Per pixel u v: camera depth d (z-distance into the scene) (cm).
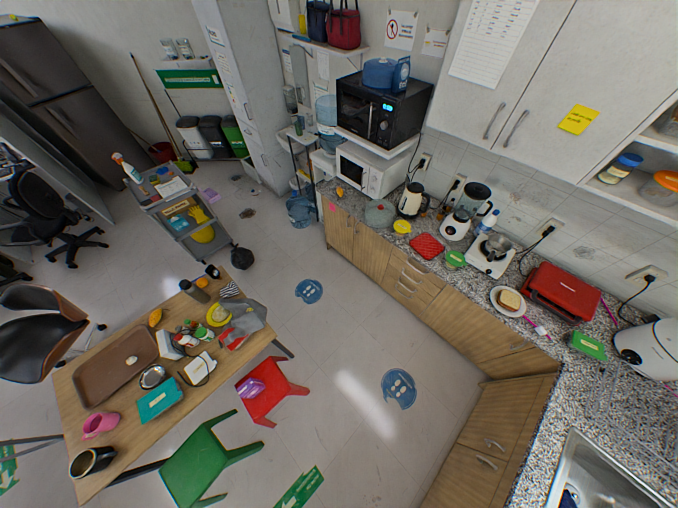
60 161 265.9
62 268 239.3
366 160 153.3
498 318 118.8
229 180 326.7
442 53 116.1
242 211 289.6
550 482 81.5
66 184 230.8
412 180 178.7
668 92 60.6
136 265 241.7
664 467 83.7
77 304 215.7
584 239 119.7
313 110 214.2
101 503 139.3
